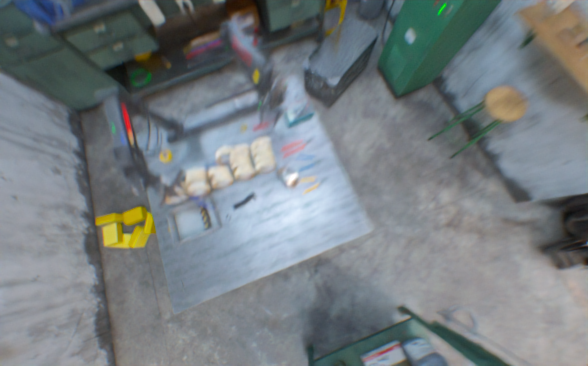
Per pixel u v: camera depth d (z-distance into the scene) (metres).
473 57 1.638
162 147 1.105
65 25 1.349
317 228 0.957
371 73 2.135
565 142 1.322
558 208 1.715
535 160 1.509
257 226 0.975
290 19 1.901
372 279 1.666
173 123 0.950
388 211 1.788
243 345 1.605
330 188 0.999
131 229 1.881
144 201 1.939
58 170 1.773
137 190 0.639
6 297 1.205
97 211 1.942
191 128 1.100
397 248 1.712
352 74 1.979
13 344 1.162
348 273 1.687
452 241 1.700
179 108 2.166
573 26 1.040
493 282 1.611
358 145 1.951
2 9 1.331
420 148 1.909
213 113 1.138
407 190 1.823
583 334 1.498
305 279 1.695
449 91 1.940
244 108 1.111
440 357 1.153
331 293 1.658
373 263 1.694
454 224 1.732
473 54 1.630
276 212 0.986
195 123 1.130
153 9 1.438
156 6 1.444
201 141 1.101
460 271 1.643
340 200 0.982
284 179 0.896
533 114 1.420
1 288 1.200
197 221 0.994
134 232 1.743
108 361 1.579
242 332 1.628
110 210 1.937
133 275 1.781
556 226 1.683
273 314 1.646
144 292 1.742
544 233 1.675
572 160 1.323
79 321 1.500
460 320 1.563
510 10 1.330
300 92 1.139
